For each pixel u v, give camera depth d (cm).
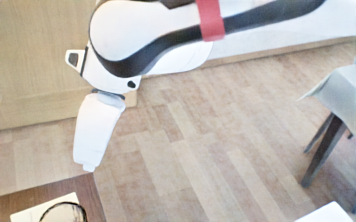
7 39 170.7
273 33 273.2
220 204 182.3
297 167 204.3
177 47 35.7
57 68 191.4
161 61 38.9
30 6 163.7
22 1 161.0
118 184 186.2
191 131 218.5
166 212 176.4
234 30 32.7
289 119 233.5
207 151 207.7
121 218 172.1
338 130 160.0
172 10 34.1
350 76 142.3
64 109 211.5
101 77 49.7
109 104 52.2
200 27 33.2
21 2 161.1
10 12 162.5
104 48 37.1
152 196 182.5
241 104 240.7
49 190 85.4
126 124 218.4
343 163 209.3
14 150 197.0
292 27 33.0
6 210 80.7
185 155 204.1
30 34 173.0
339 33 34.8
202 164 200.4
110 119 47.8
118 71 38.4
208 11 32.2
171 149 206.6
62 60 189.0
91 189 86.6
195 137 215.1
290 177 198.6
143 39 35.5
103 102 54.0
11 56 177.5
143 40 35.5
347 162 210.1
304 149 212.6
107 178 188.4
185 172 195.3
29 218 79.7
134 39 35.6
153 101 235.8
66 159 195.3
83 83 204.1
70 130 211.1
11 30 168.4
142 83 248.6
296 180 197.4
